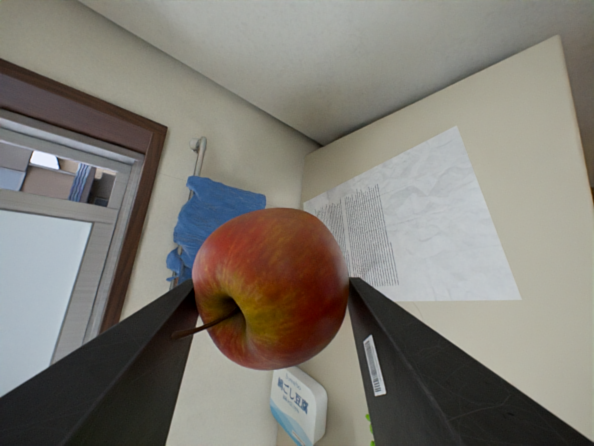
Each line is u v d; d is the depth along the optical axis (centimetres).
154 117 38.3
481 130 29.1
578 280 20.6
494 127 28.1
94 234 40.1
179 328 7.2
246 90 45.0
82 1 31.5
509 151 26.4
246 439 42.8
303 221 7.5
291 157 57.6
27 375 34.0
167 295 7.7
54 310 36.4
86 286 38.7
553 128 24.0
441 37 31.3
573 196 21.9
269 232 6.7
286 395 40.6
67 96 30.8
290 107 48.6
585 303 20.0
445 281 28.6
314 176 54.4
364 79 39.5
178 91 41.2
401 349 5.4
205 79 44.8
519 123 26.3
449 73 36.7
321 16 30.3
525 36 30.1
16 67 28.0
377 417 6.4
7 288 33.6
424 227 32.0
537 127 25.0
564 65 24.4
